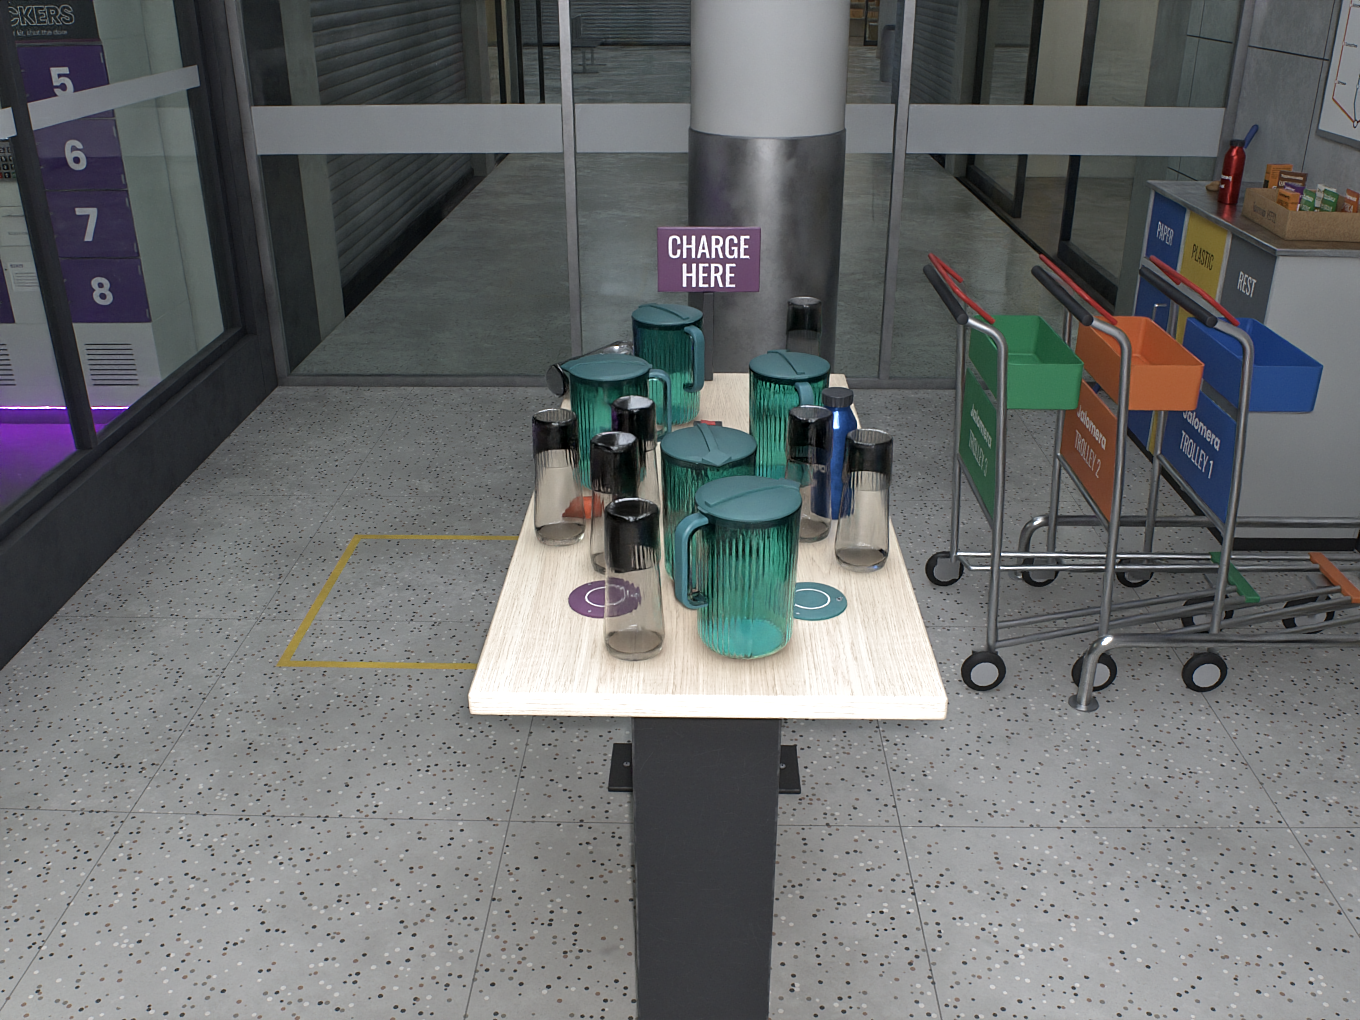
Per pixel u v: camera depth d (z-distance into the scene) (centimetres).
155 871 259.1
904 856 263.6
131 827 272.3
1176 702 317.0
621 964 235.5
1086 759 294.9
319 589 375.6
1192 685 319.4
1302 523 369.9
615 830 272.0
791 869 260.1
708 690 154.5
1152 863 260.6
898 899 251.5
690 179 427.6
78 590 375.1
